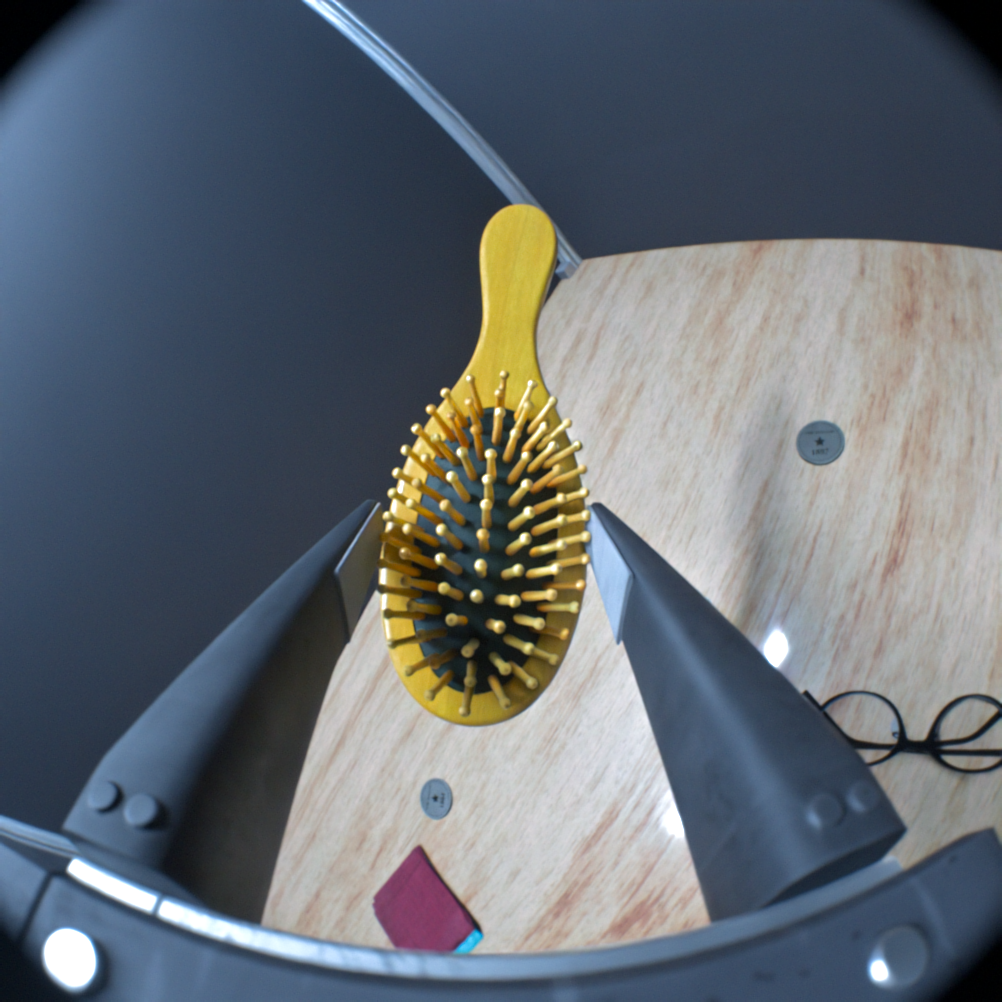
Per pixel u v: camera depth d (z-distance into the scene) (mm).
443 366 534
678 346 422
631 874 233
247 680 58
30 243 221
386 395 498
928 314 258
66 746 314
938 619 191
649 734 279
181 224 314
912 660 193
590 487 412
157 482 362
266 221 365
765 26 192
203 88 271
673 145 359
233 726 50
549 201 525
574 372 501
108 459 326
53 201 222
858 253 324
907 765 167
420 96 407
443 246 493
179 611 395
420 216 465
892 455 249
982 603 174
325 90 348
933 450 229
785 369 335
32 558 285
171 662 395
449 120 429
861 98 201
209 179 315
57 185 219
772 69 227
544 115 394
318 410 453
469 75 371
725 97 278
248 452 416
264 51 289
